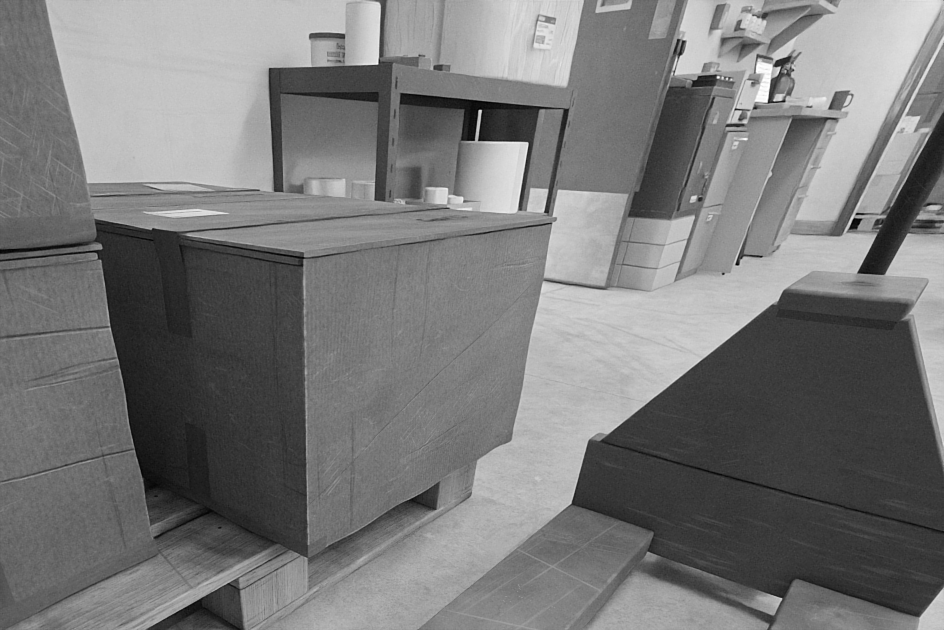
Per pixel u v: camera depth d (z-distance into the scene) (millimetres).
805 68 5167
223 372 820
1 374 632
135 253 818
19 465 682
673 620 1036
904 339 795
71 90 1289
